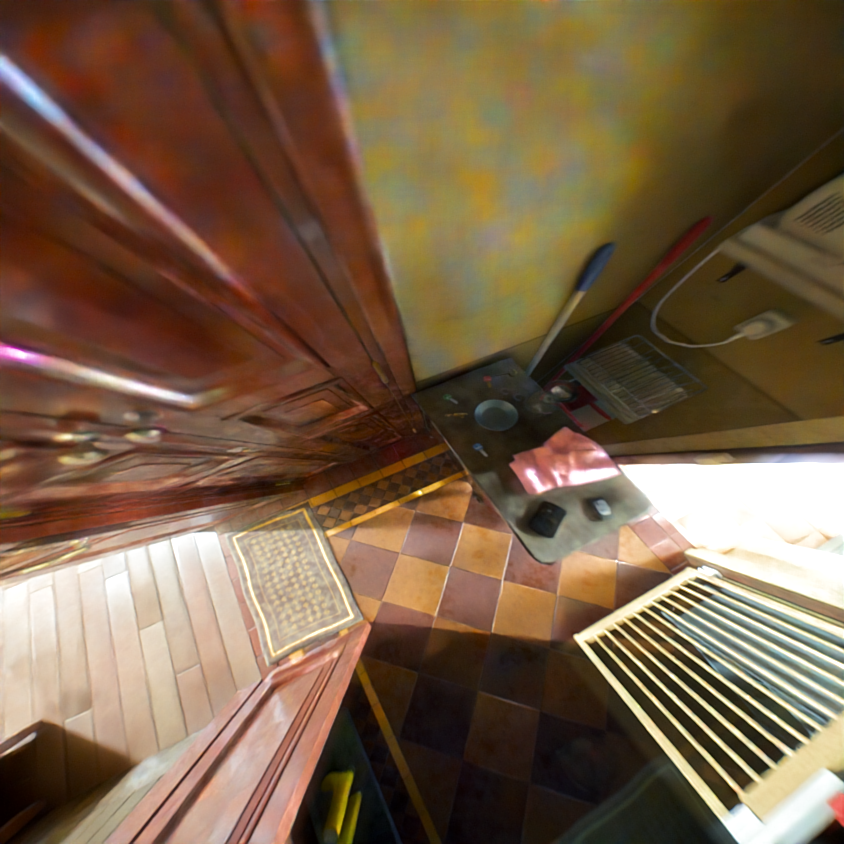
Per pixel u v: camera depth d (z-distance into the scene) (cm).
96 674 112.9
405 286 31.7
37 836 86.4
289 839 67.4
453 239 27.9
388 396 68.5
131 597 124.4
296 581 126.1
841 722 60.3
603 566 128.4
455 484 145.2
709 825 94.2
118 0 10.2
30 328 20.2
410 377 57.4
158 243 18.5
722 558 116.7
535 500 57.1
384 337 38.7
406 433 136.6
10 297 17.6
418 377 63.7
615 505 56.6
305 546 132.4
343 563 129.7
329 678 90.3
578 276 47.8
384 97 15.6
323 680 92.7
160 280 20.9
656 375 84.2
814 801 52.0
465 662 113.7
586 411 110.9
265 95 13.2
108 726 106.2
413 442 155.5
